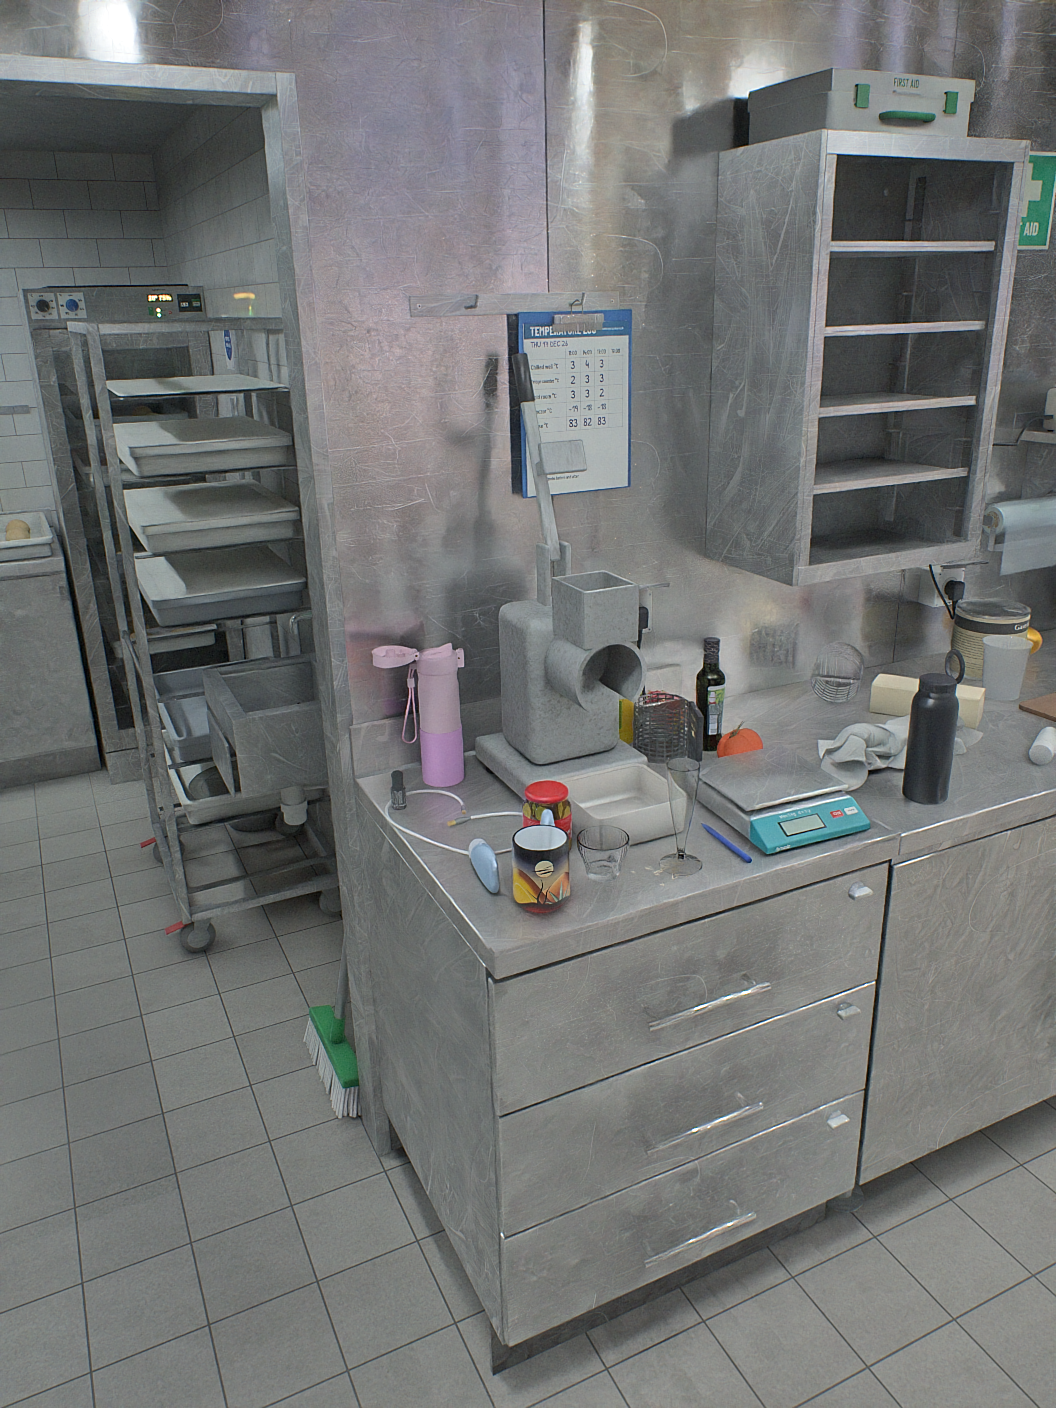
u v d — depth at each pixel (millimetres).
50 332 3543
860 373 2208
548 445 1712
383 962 2014
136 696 3320
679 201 1917
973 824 1788
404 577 1906
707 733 2029
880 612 2450
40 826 3791
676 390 2034
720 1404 1757
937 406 1992
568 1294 1724
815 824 1693
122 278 4290
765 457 1951
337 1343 1876
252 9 1533
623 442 1983
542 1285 1690
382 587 1894
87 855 3581
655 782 1806
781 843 1657
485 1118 1591
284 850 3582
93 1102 2462
